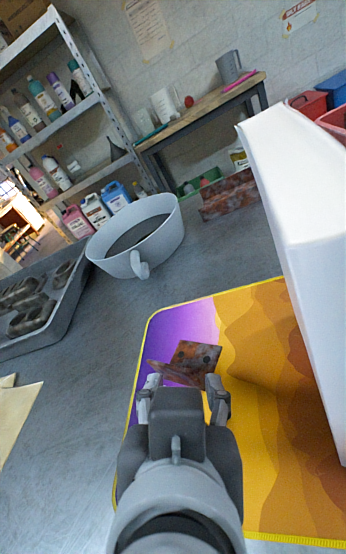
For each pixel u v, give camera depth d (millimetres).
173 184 2245
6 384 405
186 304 344
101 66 1734
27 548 224
